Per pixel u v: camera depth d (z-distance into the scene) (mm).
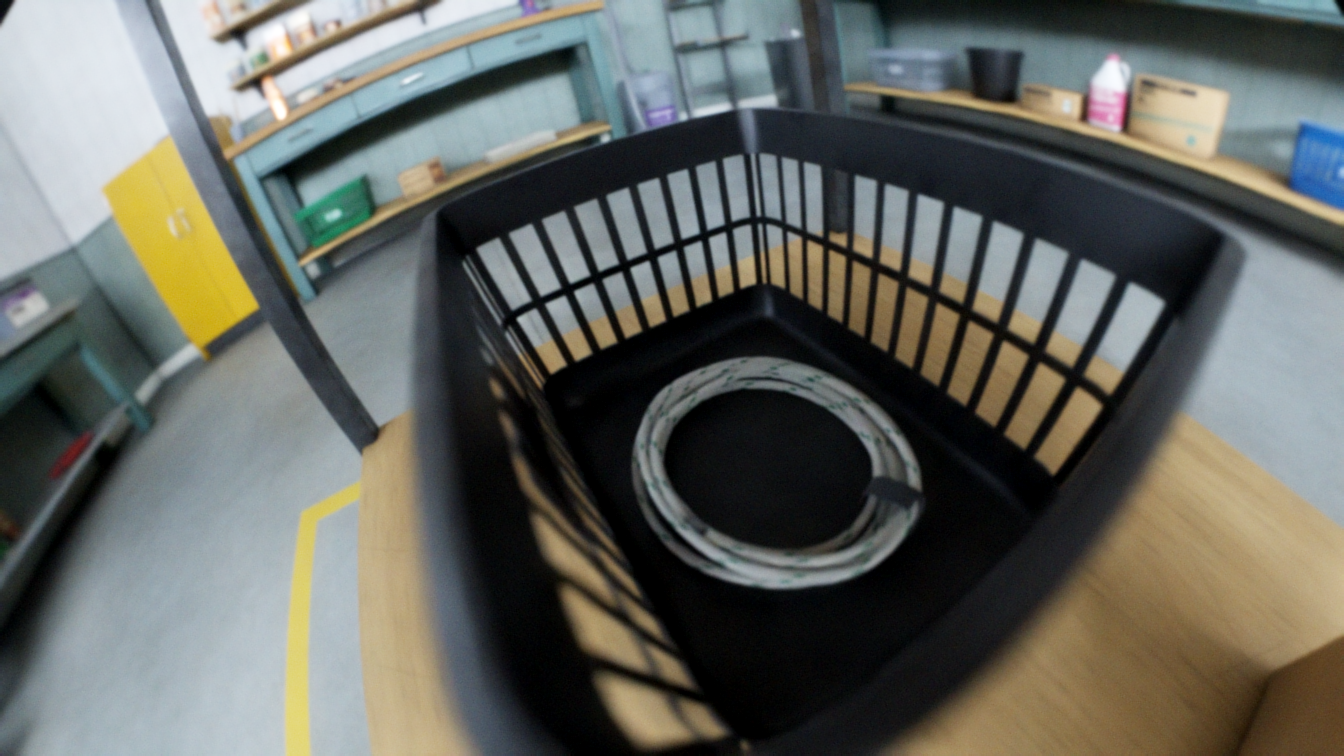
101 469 1225
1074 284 776
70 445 1094
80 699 389
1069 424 313
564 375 439
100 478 1152
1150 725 140
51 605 597
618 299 1044
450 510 84
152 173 1202
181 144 236
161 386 1839
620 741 73
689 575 299
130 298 1596
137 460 1149
